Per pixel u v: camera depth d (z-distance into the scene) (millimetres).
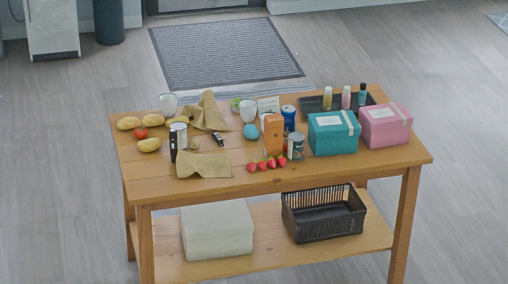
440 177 4757
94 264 4095
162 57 5779
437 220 4446
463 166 4851
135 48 5884
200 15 6334
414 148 3604
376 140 3571
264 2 6474
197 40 5996
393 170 3593
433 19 6396
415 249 4254
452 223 4430
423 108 5352
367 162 3510
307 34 6134
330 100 3783
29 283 3976
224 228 3718
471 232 4375
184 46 5919
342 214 3854
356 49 5968
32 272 4037
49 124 5077
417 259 4193
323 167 3472
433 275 4103
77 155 4826
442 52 5970
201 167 3412
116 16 5804
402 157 3547
